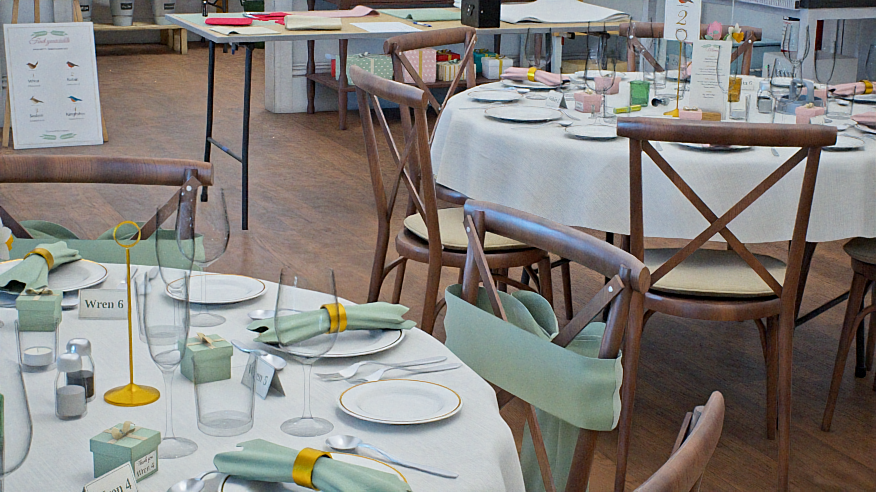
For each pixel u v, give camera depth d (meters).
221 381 2.067
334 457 1.783
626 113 4.204
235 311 2.373
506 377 2.417
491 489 1.771
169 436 1.875
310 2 8.348
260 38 5.662
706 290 3.576
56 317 2.265
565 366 2.284
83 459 1.799
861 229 3.701
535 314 2.552
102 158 2.842
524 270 4.472
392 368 2.091
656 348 4.682
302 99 8.544
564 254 2.406
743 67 5.160
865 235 3.727
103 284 2.497
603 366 2.241
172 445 1.847
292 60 8.497
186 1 11.321
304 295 2.465
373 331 2.265
